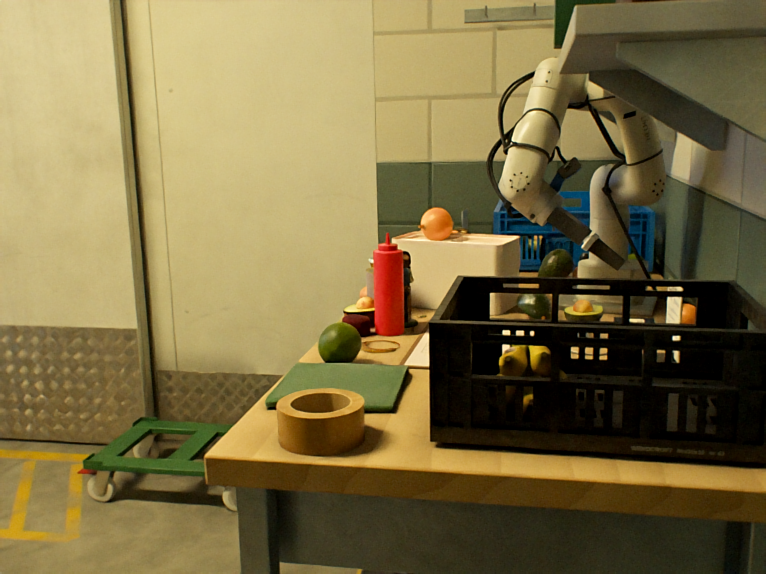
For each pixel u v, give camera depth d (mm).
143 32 2992
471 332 949
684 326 1169
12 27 2973
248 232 3075
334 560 1062
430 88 2840
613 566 991
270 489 1008
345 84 2892
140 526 2609
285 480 960
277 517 1065
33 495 2847
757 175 1176
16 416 3311
